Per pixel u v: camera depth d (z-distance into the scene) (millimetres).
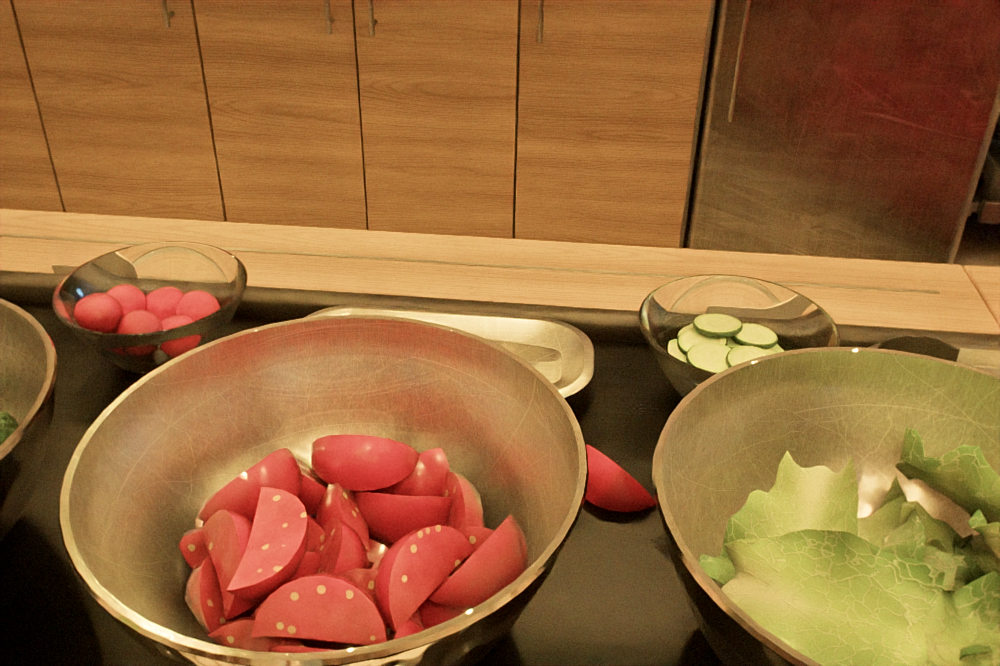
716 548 488
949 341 675
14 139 2362
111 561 432
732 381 493
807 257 1006
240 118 2268
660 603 496
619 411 630
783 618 410
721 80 2069
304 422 540
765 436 514
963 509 503
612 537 535
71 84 2268
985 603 420
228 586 427
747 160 2159
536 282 958
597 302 927
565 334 675
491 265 984
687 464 478
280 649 412
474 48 2118
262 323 715
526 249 1015
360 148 2276
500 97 2172
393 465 491
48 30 2202
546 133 2206
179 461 498
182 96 2254
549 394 477
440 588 426
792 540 418
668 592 502
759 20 1994
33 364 535
